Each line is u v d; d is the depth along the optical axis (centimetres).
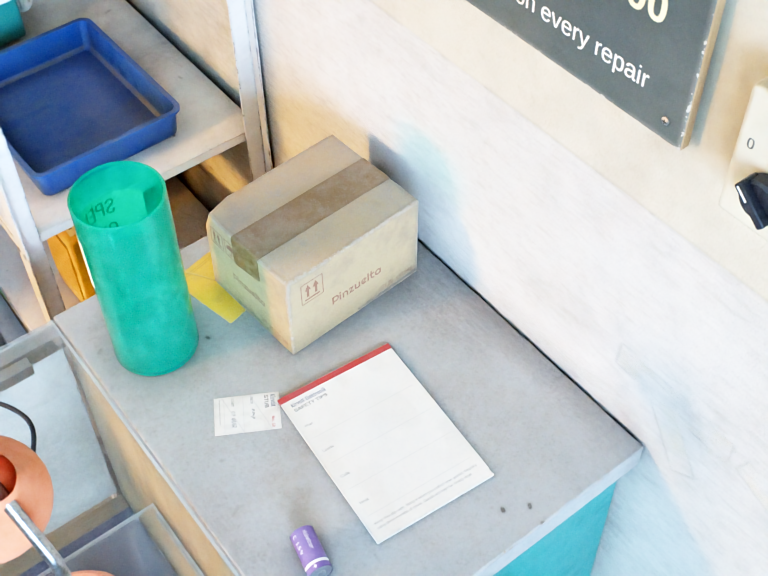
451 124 119.1
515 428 119.1
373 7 120.7
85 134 160.8
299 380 123.7
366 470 115.4
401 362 124.8
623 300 108.4
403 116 126.9
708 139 87.9
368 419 119.6
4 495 83.8
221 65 165.0
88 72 170.5
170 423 120.0
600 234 106.2
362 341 127.3
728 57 82.0
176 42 176.0
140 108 164.5
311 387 122.5
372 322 129.1
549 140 105.7
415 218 127.2
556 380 123.3
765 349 94.4
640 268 103.6
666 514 121.2
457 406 121.1
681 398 108.2
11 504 84.2
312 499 113.6
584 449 117.2
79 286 179.1
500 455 116.8
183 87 168.1
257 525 111.6
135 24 179.1
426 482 114.3
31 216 144.6
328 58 135.3
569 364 122.9
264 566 108.6
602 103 96.6
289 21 139.2
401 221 125.5
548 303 120.3
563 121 102.5
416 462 116.0
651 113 89.3
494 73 107.9
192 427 119.6
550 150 106.4
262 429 119.3
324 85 139.8
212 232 125.9
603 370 117.6
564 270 114.5
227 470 116.0
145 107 164.7
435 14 111.4
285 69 147.1
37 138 160.3
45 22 179.8
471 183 121.6
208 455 117.2
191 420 120.2
